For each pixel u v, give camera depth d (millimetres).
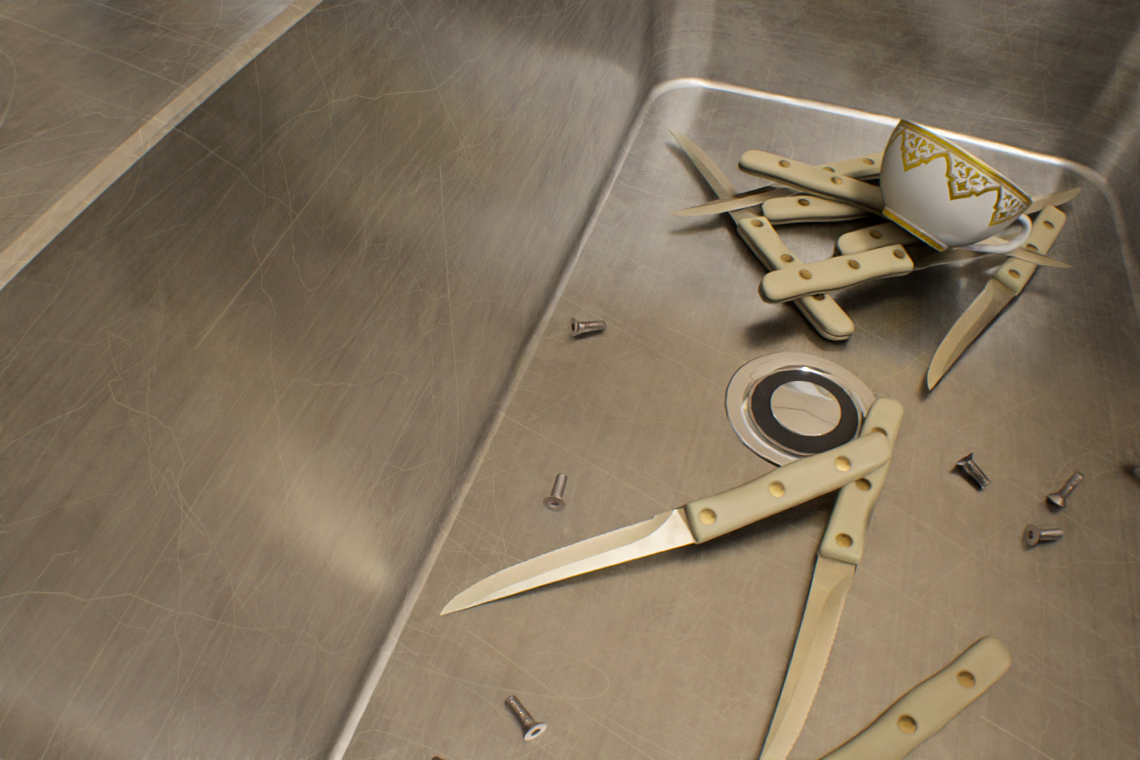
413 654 375
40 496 156
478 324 403
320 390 263
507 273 429
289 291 231
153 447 188
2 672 154
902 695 358
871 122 673
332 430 278
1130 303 530
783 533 416
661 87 699
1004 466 442
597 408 471
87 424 165
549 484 437
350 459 298
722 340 505
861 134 660
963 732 345
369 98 246
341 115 233
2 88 176
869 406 469
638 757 343
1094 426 459
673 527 405
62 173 153
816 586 388
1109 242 574
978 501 427
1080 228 584
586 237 568
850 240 548
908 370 489
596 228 575
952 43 610
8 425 144
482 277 392
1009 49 597
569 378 485
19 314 141
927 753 339
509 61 354
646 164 626
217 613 232
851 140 654
